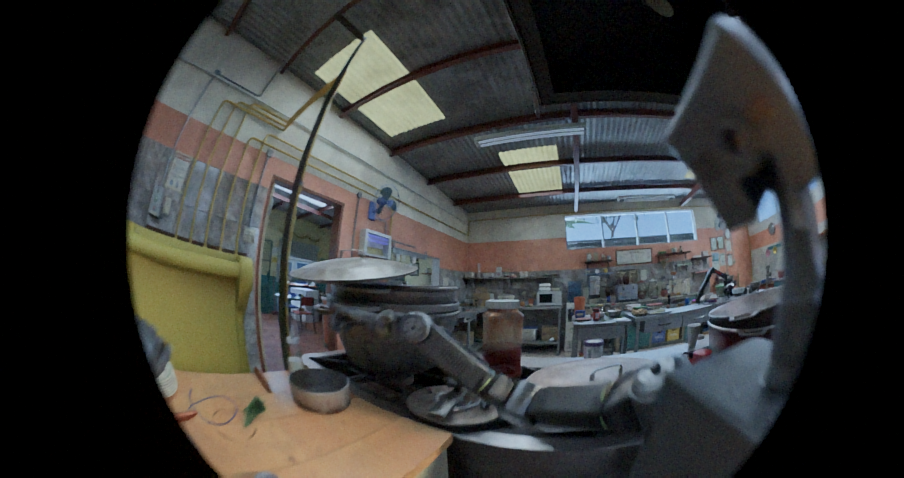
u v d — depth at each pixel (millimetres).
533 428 722
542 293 4174
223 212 958
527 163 3324
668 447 79
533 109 2238
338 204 2212
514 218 5076
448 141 2892
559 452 350
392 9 1020
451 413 536
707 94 56
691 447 51
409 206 3385
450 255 4568
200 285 388
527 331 4077
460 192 4436
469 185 4151
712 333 499
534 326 4260
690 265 3386
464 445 433
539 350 4104
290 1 529
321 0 696
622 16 421
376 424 396
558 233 4665
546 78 635
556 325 4137
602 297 4069
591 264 4296
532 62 571
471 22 1232
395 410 555
